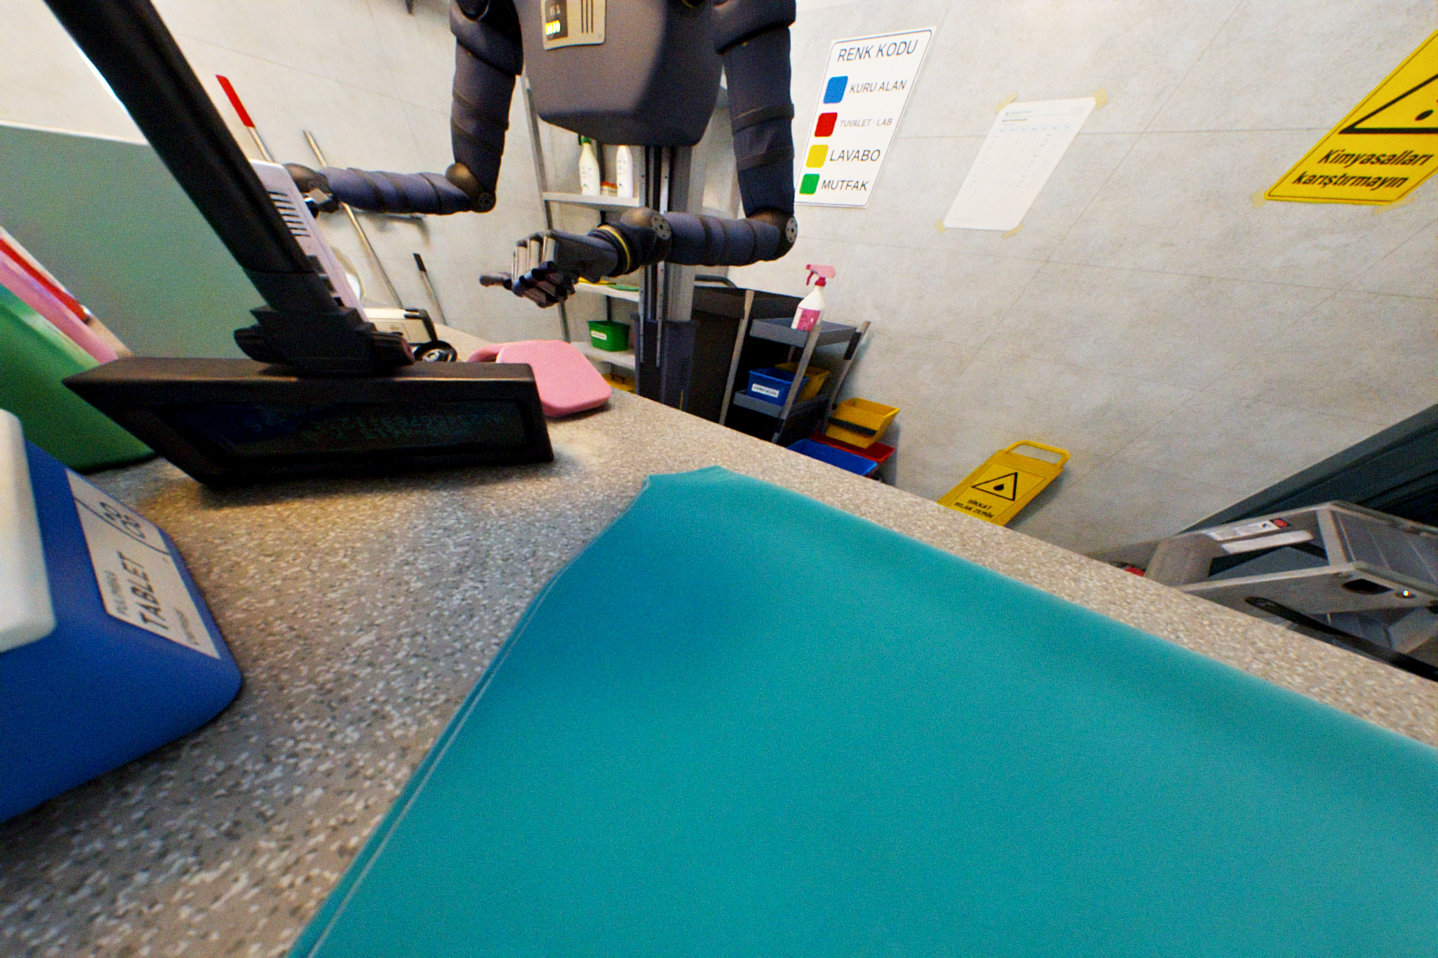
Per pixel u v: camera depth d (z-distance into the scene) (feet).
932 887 0.393
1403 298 2.653
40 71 3.107
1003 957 0.357
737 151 1.815
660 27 1.562
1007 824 0.443
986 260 3.762
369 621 0.601
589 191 5.158
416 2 4.164
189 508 0.767
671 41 1.605
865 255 4.315
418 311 1.906
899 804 0.448
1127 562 3.416
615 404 1.521
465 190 2.526
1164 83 2.691
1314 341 2.961
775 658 0.594
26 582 0.313
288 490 0.849
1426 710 0.684
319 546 0.720
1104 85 2.830
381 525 0.787
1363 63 2.293
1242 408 3.375
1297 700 0.583
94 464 0.823
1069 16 2.748
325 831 0.394
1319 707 0.579
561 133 5.578
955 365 4.445
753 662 0.584
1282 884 0.424
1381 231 2.560
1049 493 4.675
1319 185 2.587
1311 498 3.183
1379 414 2.987
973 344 4.227
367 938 0.324
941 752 0.503
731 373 4.560
